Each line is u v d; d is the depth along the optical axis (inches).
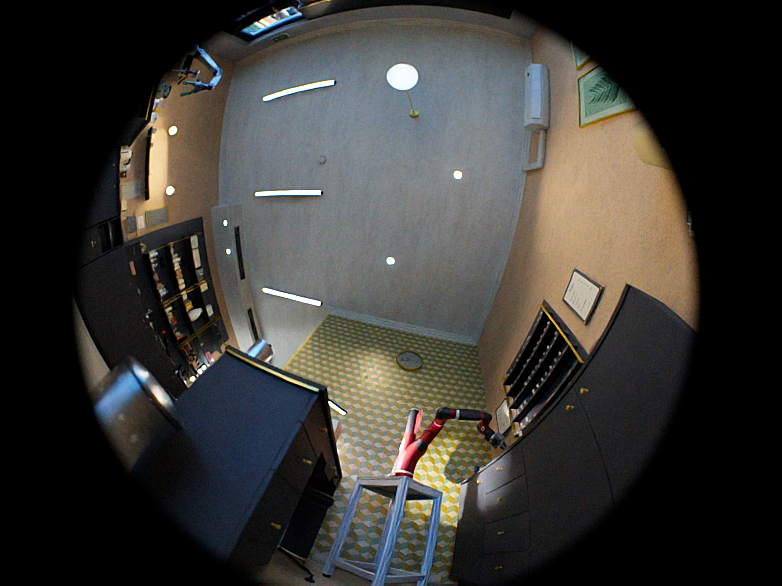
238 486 11.94
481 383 88.61
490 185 80.12
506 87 54.66
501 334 82.75
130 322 49.70
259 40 43.70
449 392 83.46
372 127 78.96
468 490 38.60
